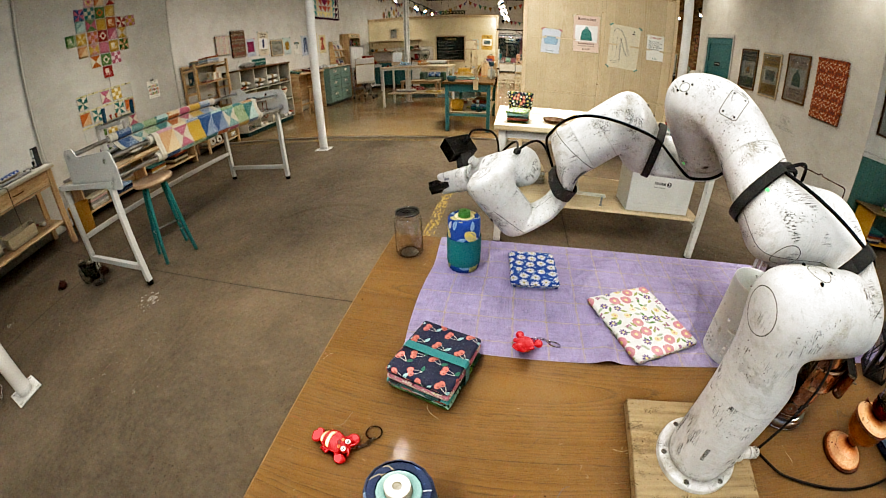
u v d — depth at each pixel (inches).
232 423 49.03
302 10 282.08
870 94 75.19
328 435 17.82
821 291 8.49
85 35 100.48
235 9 201.47
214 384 55.33
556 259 34.19
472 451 18.07
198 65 171.24
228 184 145.26
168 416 48.16
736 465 14.49
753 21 148.32
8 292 73.24
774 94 142.57
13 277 81.42
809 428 15.59
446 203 118.98
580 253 35.01
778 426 16.24
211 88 200.99
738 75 176.83
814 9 95.03
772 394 10.16
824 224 9.92
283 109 129.71
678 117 15.72
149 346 61.53
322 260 90.29
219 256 92.62
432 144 184.21
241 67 217.42
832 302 8.24
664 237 99.31
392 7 502.22
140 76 141.88
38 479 30.41
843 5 75.80
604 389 21.16
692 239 85.58
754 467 14.63
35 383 46.39
